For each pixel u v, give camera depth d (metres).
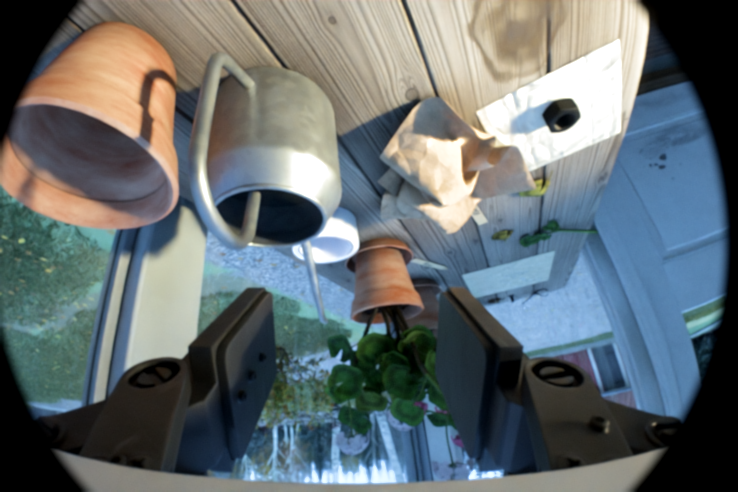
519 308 4.817
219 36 0.238
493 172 0.403
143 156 0.259
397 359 0.490
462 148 0.375
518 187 0.387
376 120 0.335
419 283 0.760
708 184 1.004
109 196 0.247
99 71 0.172
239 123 0.233
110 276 0.360
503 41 0.265
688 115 1.120
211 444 0.058
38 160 0.206
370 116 0.329
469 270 0.762
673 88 1.182
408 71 0.287
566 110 0.317
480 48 0.270
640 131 1.211
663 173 1.107
